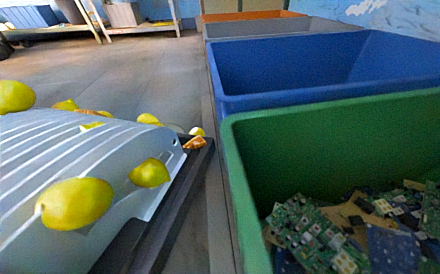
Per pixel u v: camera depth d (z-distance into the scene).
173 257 0.346
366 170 0.300
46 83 1.080
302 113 0.170
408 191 0.296
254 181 0.255
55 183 0.173
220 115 0.258
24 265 0.150
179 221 0.353
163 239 0.303
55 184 0.170
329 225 0.241
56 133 0.274
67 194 0.164
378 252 0.224
